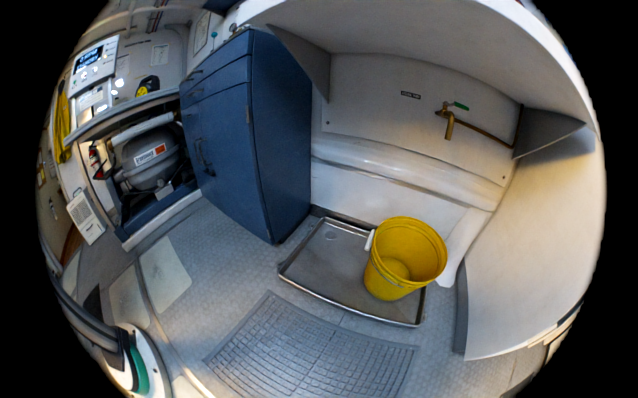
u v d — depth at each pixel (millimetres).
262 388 154
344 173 688
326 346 331
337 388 179
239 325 355
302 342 339
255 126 386
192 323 291
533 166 147
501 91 169
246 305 438
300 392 164
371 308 448
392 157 546
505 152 257
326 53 398
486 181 362
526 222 164
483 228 429
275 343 323
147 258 440
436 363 176
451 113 214
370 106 476
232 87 326
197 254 588
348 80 458
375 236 474
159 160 675
